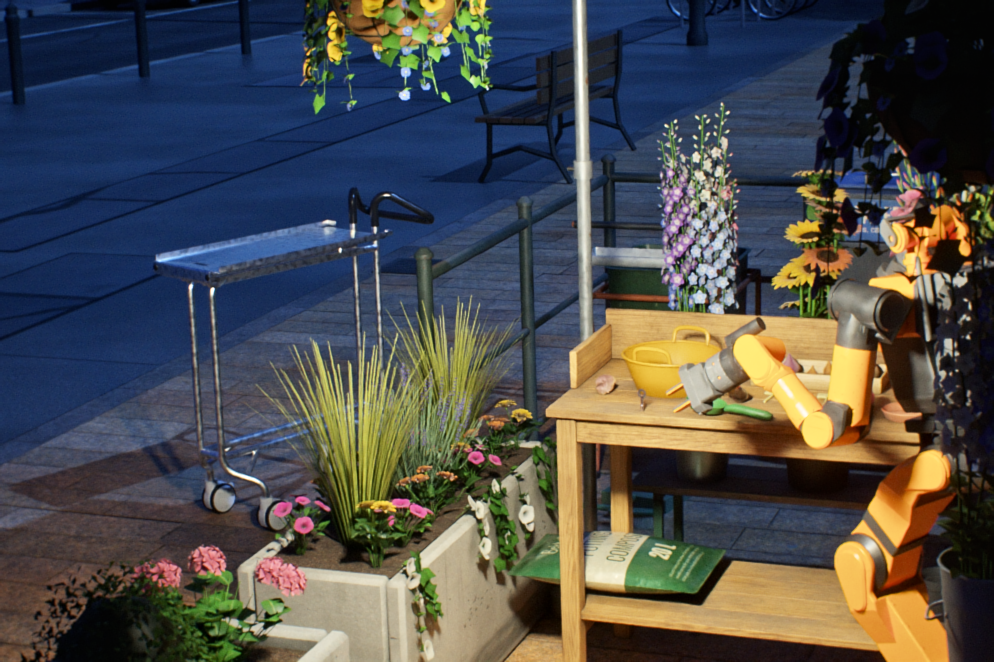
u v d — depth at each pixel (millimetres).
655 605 5097
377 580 4696
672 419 4828
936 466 4217
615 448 5408
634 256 6751
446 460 5275
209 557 4147
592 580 5126
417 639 4772
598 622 5628
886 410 4786
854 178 6940
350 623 4737
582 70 5377
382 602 4696
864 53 2180
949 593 3008
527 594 5543
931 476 4233
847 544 4465
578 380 5123
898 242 4241
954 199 5089
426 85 4403
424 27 4006
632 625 5541
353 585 4710
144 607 3786
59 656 3781
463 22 4057
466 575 5072
